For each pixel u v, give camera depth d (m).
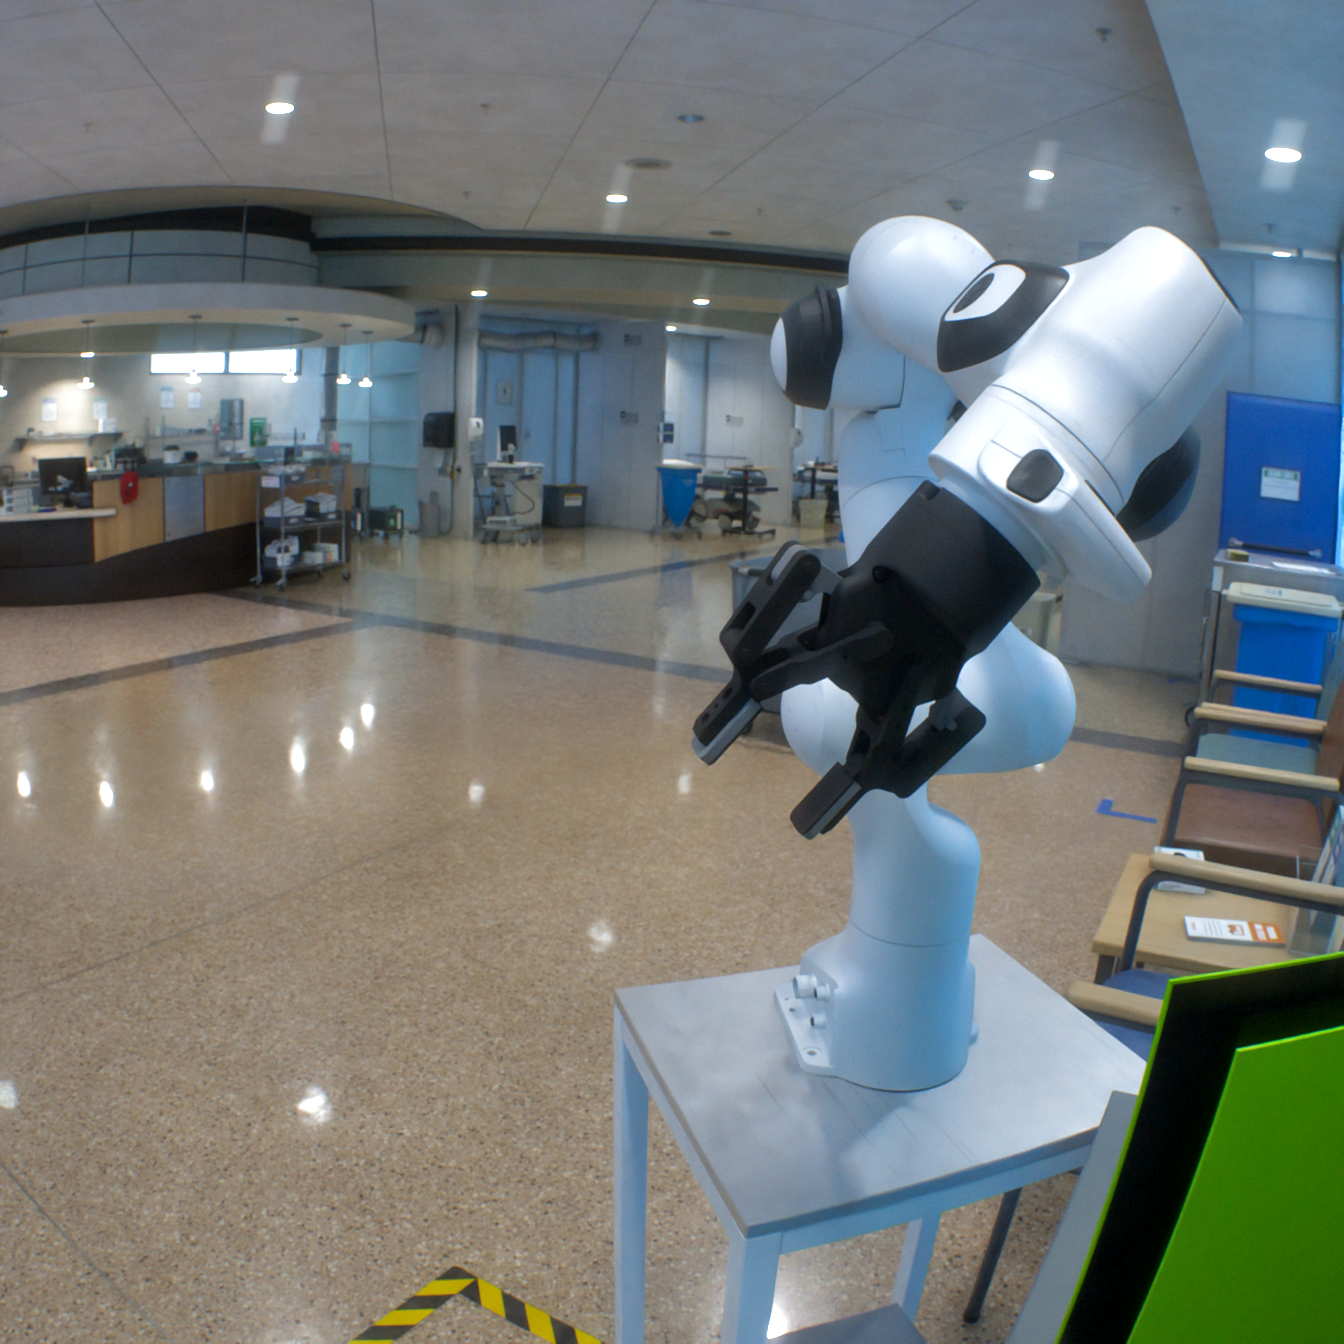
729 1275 0.742
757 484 14.303
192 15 3.847
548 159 7.212
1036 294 0.495
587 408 14.455
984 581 0.464
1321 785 2.125
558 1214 1.722
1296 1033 0.400
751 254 10.703
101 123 5.228
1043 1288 0.582
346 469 10.008
